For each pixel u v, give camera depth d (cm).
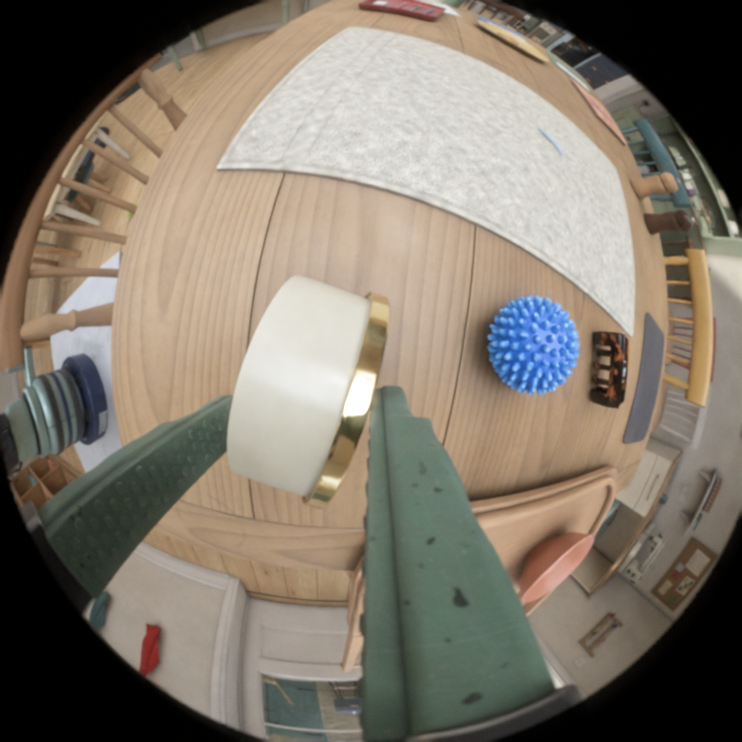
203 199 12.7
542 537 22.2
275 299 7.4
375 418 6.3
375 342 7.5
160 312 13.6
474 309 18.1
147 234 11.9
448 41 10.4
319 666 62.4
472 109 14.3
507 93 14.0
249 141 12.0
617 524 113.5
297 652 70.6
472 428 19.8
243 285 14.8
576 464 24.7
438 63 11.9
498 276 18.1
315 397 7.0
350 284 16.2
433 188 15.5
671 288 87.3
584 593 82.8
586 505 23.6
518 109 14.8
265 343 6.8
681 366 83.4
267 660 56.1
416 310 17.3
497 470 21.3
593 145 17.5
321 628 94.7
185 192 12.0
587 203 18.5
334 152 13.7
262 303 15.3
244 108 10.9
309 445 7.1
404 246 16.4
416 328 17.5
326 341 7.4
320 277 15.7
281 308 7.3
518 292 18.6
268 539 18.3
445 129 14.5
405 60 11.4
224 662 34.6
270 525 18.0
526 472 22.4
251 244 14.4
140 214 11.1
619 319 22.1
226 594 83.4
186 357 14.7
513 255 18.0
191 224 12.9
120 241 18.5
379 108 13.2
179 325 14.2
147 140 11.6
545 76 13.4
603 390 22.2
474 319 18.2
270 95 10.8
